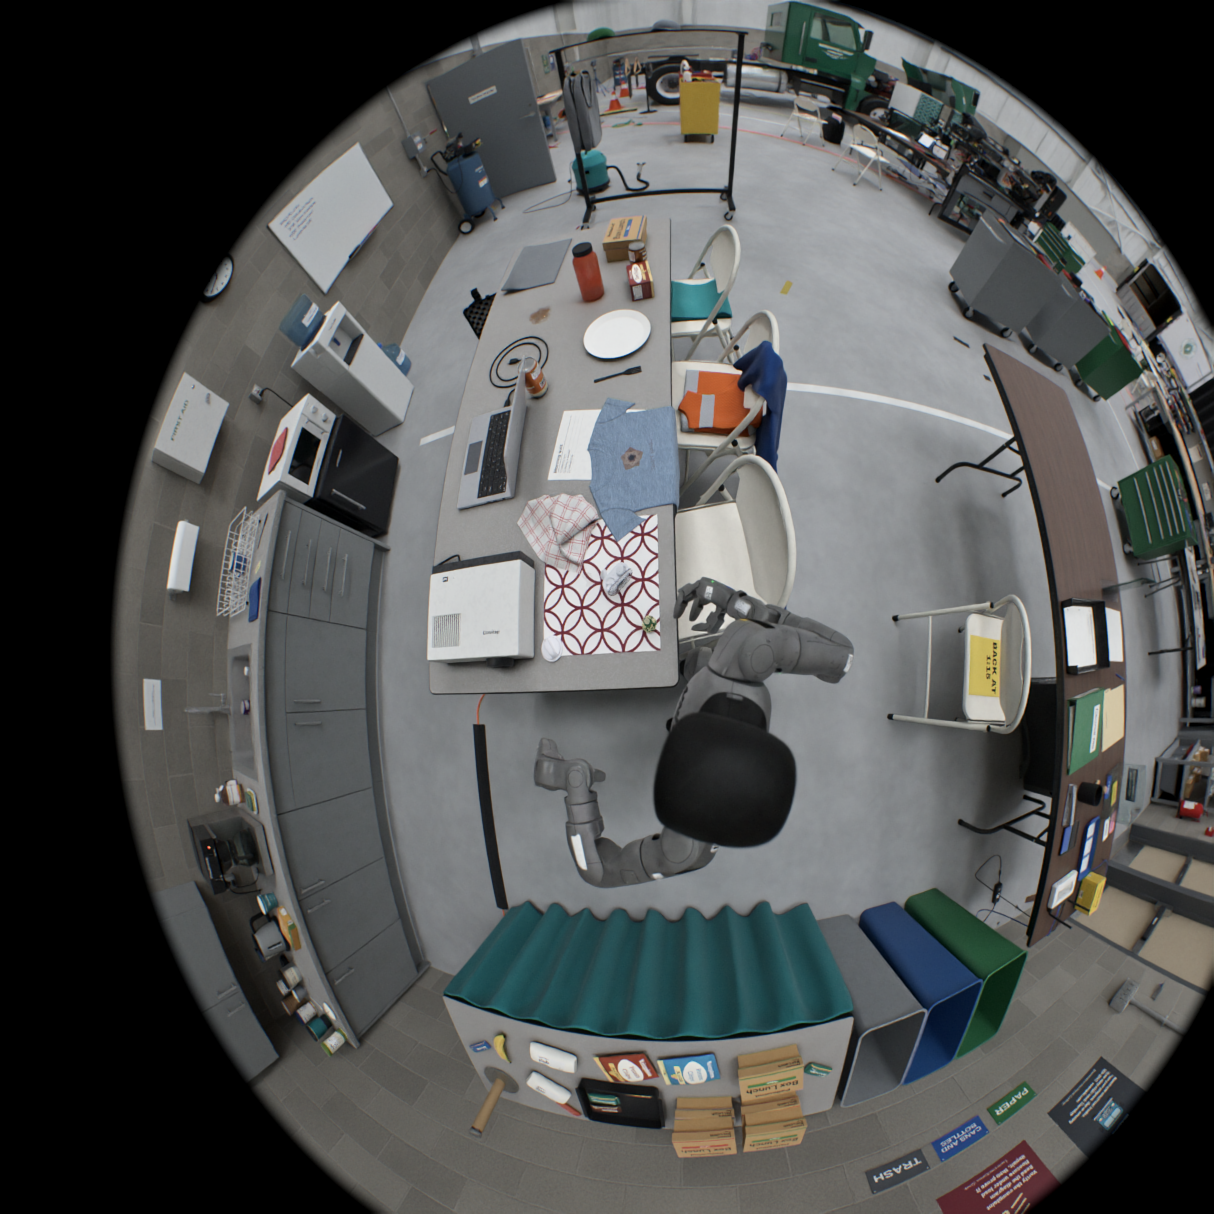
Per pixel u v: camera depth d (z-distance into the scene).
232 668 0.683
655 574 0.891
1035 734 1.475
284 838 0.718
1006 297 1.377
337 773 1.156
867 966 1.130
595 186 1.772
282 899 0.623
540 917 1.473
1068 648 0.894
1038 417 0.960
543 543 0.892
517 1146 0.547
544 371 0.928
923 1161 0.365
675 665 0.880
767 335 0.969
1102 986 0.546
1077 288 0.915
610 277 0.958
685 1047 0.810
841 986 0.944
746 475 0.987
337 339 0.885
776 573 0.955
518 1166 0.448
